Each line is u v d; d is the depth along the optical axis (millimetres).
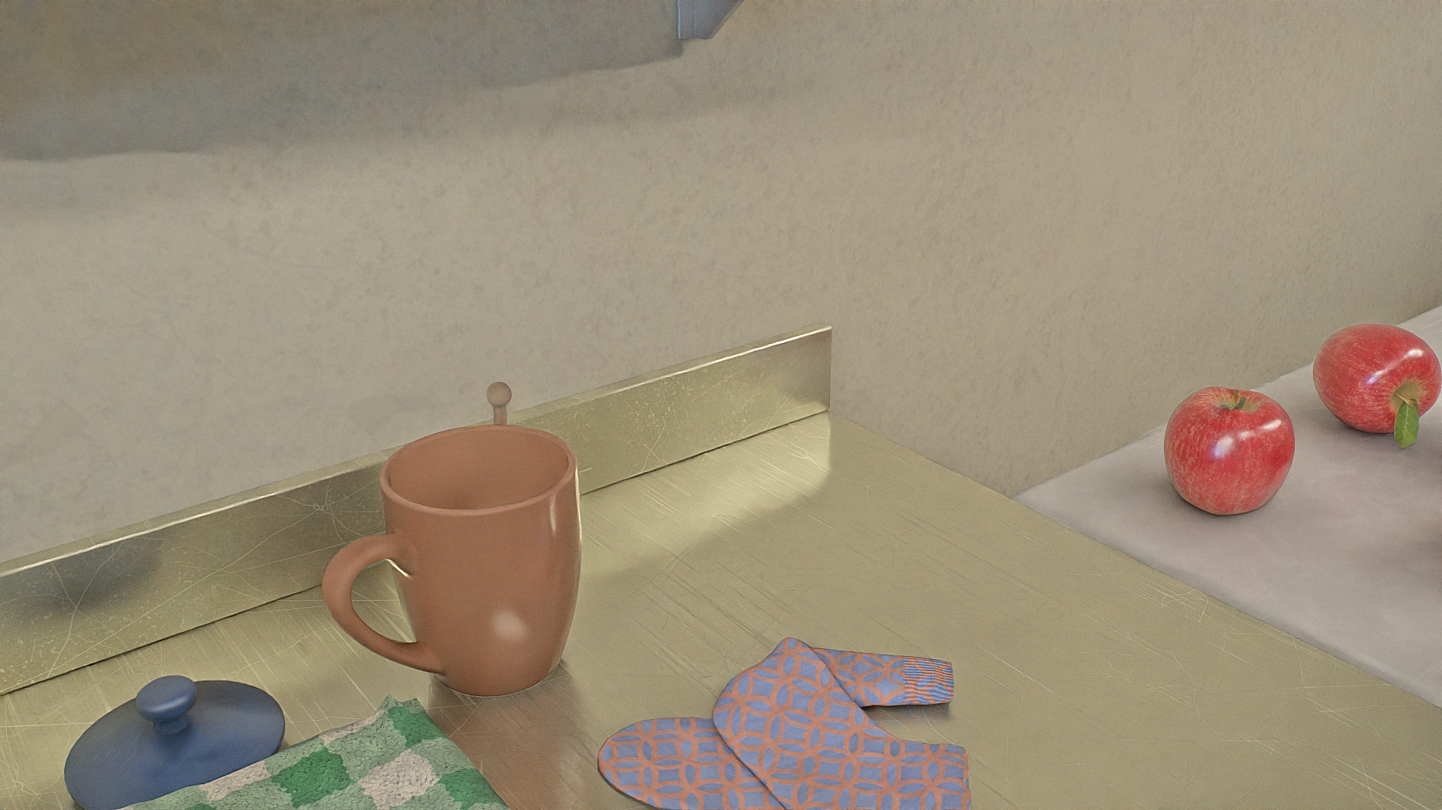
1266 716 551
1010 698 564
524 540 525
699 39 700
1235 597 711
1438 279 1402
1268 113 1080
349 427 647
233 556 618
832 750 525
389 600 640
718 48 710
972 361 942
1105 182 971
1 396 542
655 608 631
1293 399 952
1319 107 1128
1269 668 582
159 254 562
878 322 865
